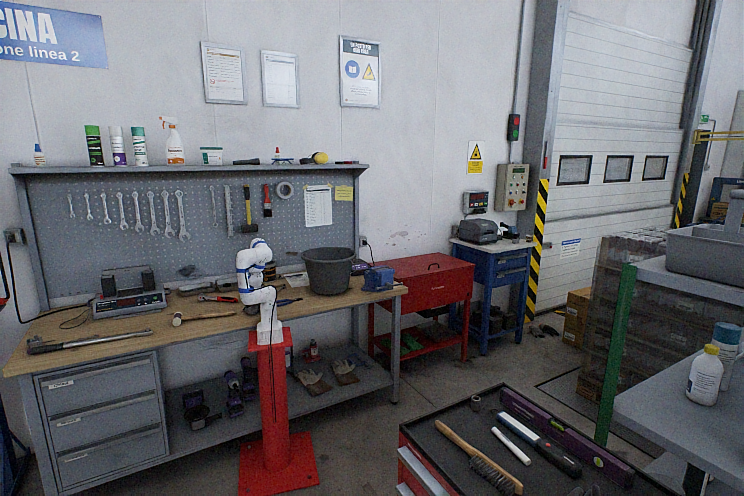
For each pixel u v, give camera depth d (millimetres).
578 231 4278
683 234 1019
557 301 4353
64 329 1901
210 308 2167
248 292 1866
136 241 2283
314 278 2335
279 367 2009
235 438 2399
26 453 2193
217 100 2364
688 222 6088
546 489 933
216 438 2122
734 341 1159
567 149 3985
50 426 1707
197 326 1942
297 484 2054
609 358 1098
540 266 4064
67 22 1959
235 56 2369
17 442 2124
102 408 1769
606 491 928
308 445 2328
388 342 3115
